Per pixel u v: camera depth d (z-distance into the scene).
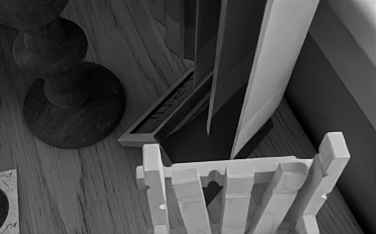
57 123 0.306
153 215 0.162
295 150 0.310
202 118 0.267
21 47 0.256
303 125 0.344
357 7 0.183
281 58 0.176
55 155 0.308
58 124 0.306
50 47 0.250
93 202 0.291
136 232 0.281
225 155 0.290
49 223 0.283
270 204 0.167
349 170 0.297
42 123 0.308
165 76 0.343
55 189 0.295
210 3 0.199
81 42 0.262
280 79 0.198
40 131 0.307
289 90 0.348
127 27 0.368
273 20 0.139
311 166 0.157
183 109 0.254
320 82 0.297
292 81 0.338
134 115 0.325
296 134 0.317
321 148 0.146
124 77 0.342
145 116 0.311
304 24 0.173
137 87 0.337
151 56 0.353
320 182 0.149
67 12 0.377
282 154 0.309
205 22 0.206
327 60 0.279
